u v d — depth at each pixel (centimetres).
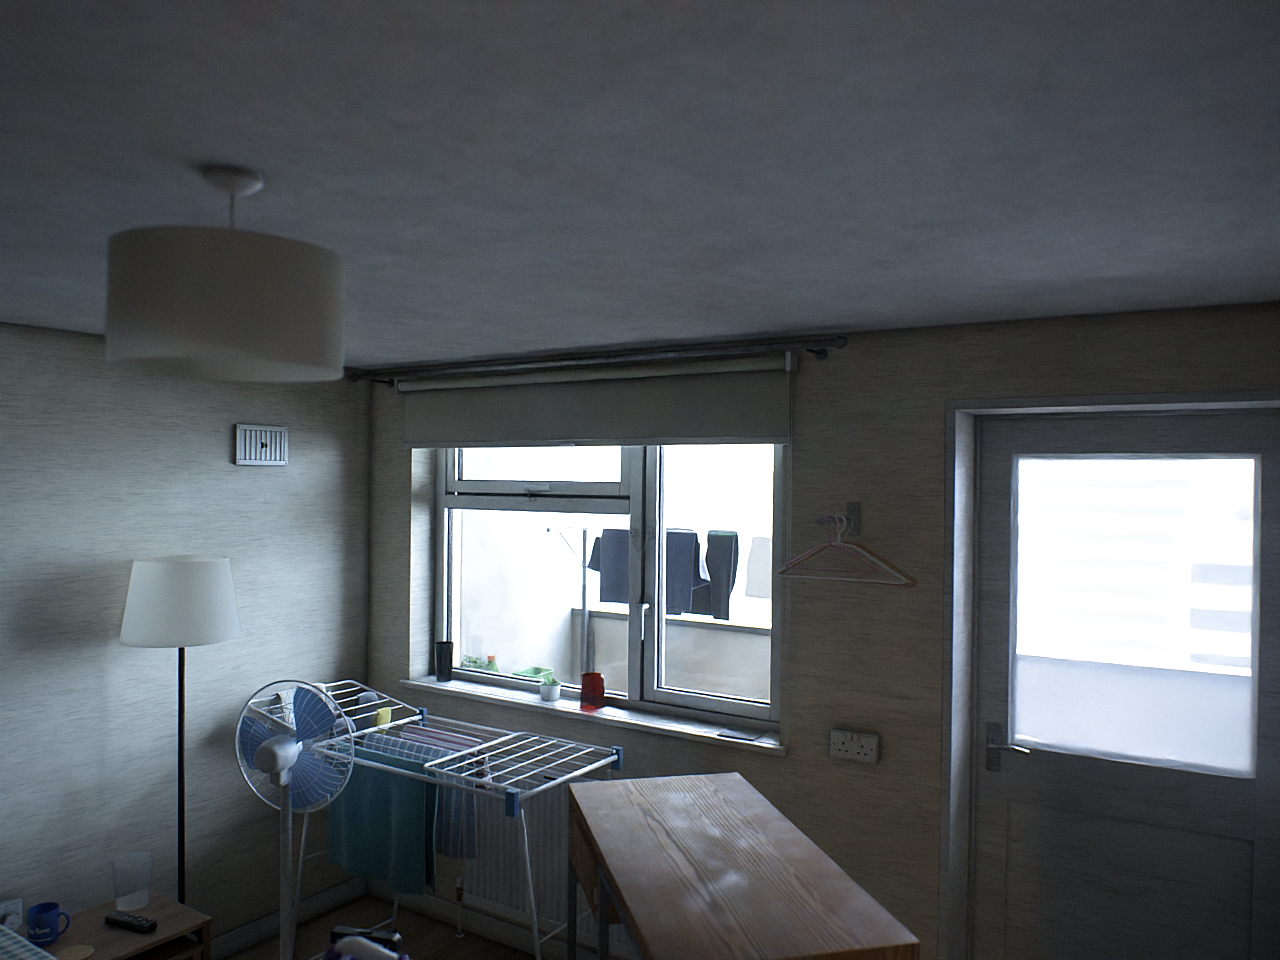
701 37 98.1
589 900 226.4
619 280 220.1
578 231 176.7
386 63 104.9
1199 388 241.6
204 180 142.1
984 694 295.0
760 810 241.4
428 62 104.6
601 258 198.2
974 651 293.9
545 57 103.2
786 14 92.9
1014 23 93.7
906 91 110.9
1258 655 255.3
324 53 102.4
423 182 147.8
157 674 330.1
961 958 289.3
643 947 172.6
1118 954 274.3
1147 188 145.5
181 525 337.5
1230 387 237.8
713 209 161.2
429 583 406.2
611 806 243.3
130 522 321.7
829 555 296.3
